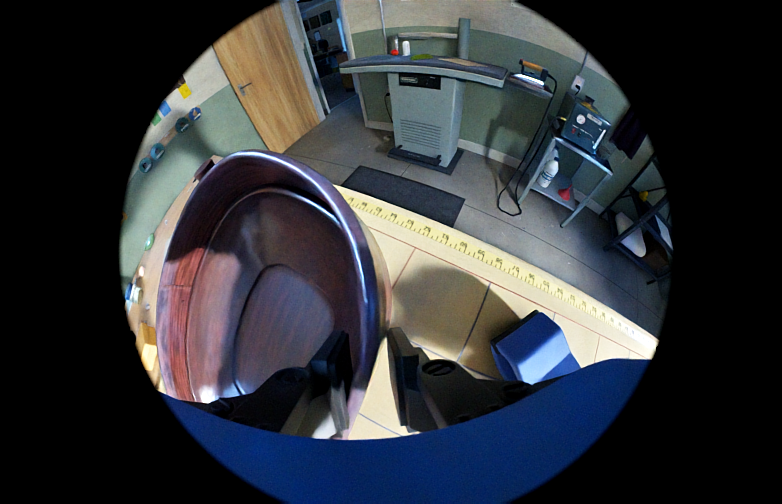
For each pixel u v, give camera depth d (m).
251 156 0.070
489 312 0.192
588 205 1.239
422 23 0.745
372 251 0.068
